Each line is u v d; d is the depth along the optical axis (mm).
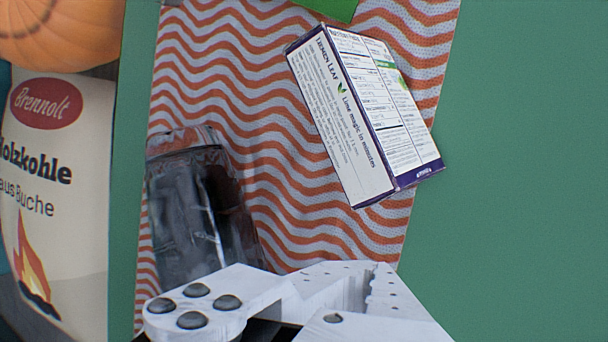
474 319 256
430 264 267
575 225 220
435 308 269
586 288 220
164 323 85
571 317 225
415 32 253
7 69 733
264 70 314
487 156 241
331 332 90
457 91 245
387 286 133
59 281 611
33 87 631
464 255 255
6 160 632
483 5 231
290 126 309
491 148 239
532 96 224
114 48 482
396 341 86
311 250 313
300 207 313
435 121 254
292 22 297
